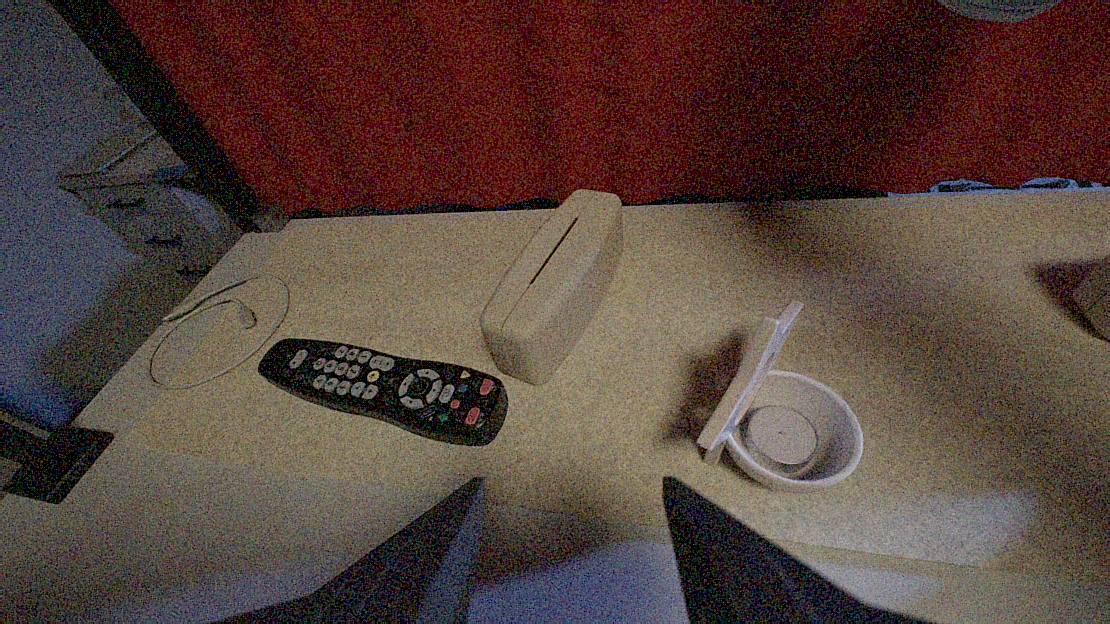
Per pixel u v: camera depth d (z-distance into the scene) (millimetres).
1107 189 491
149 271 1498
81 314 1314
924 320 311
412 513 290
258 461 334
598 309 374
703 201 644
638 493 269
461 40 382
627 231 434
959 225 362
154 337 466
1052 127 344
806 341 316
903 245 359
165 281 1550
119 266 1411
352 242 509
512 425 316
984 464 245
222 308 477
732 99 374
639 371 324
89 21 386
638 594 238
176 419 378
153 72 438
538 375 316
